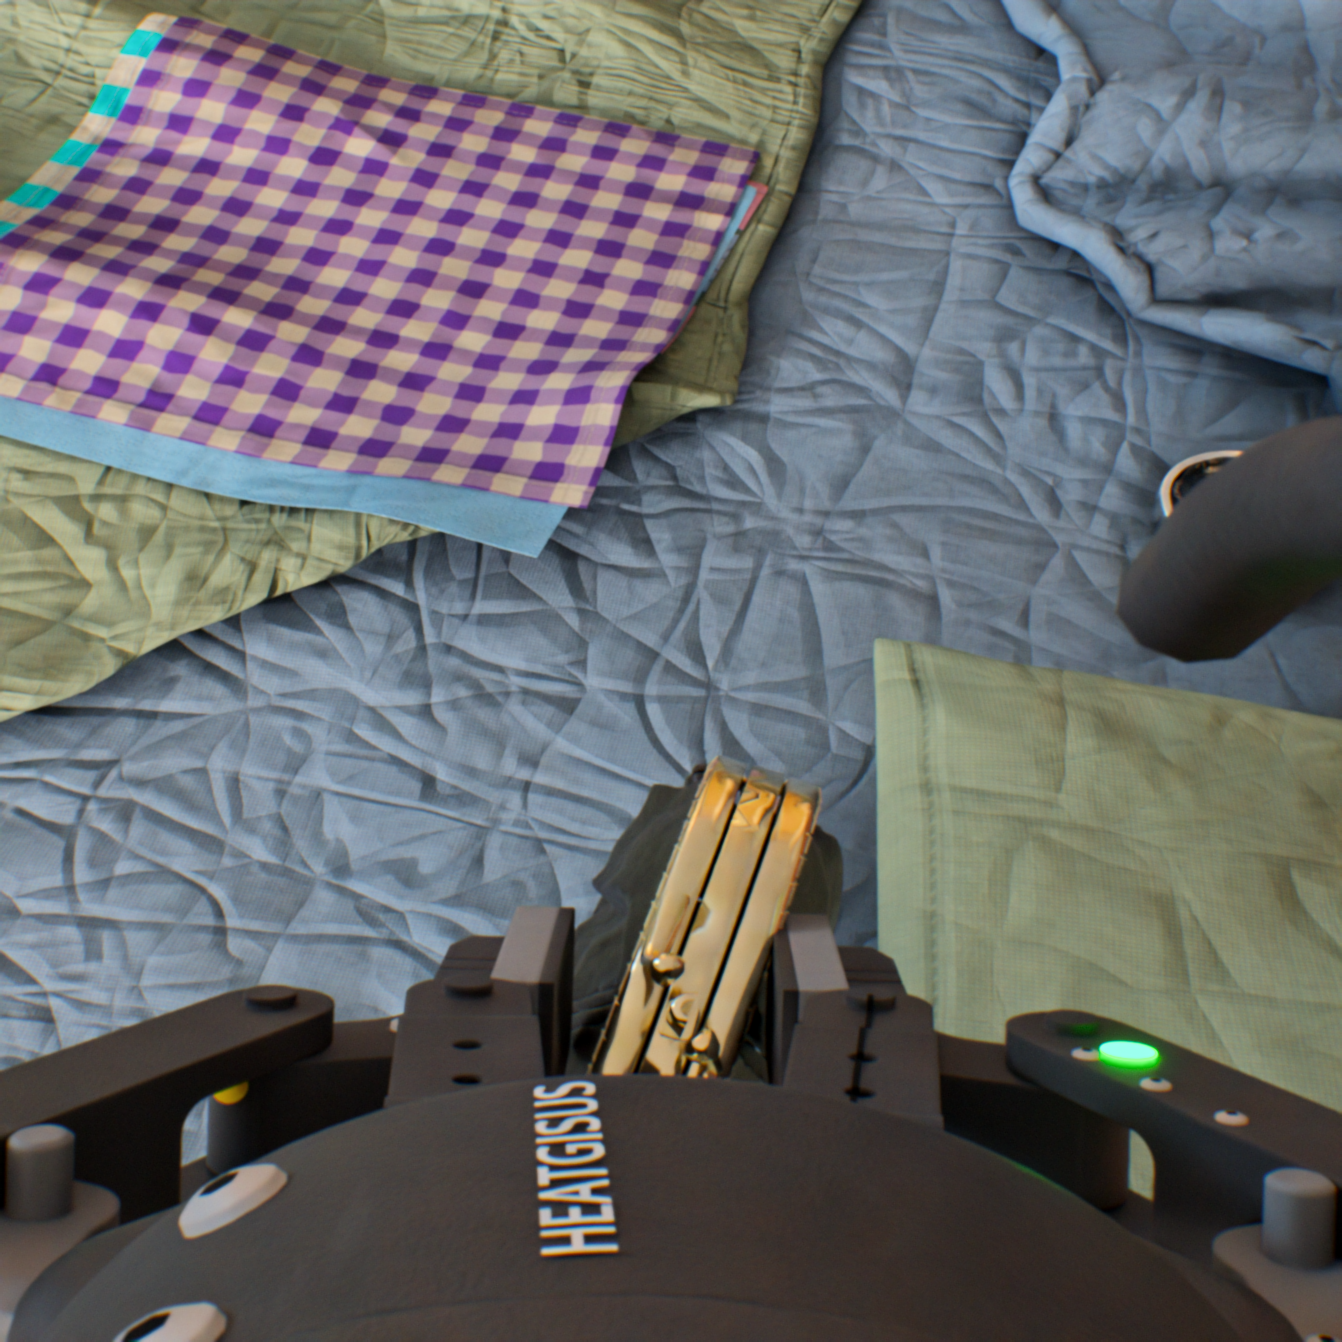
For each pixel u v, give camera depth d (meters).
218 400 0.639
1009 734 0.482
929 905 0.462
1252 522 0.055
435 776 0.569
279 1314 0.083
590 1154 0.096
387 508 0.602
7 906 0.538
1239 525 0.056
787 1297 0.081
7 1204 0.153
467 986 0.194
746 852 0.233
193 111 0.722
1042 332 0.693
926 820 0.475
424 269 0.686
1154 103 0.718
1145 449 0.661
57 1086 0.166
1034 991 0.437
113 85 0.732
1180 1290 0.102
